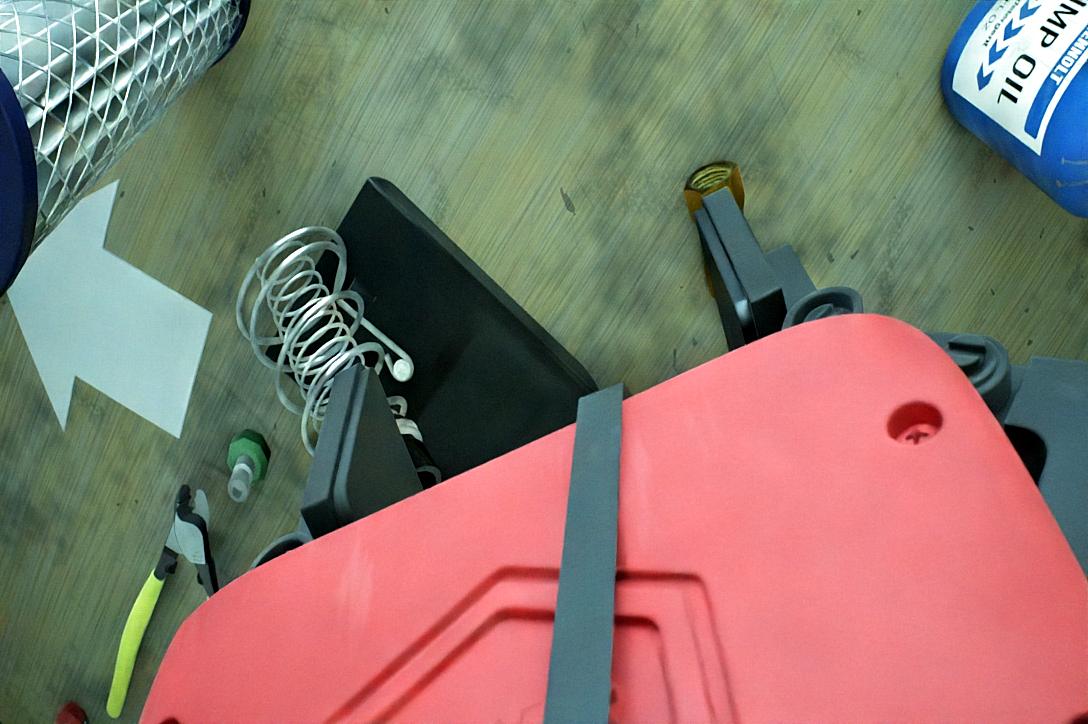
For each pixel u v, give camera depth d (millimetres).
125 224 479
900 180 502
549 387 508
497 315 490
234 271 491
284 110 469
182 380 506
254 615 101
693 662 72
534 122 480
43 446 514
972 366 115
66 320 491
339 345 460
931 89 488
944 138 497
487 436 515
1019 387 114
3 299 486
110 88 290
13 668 562
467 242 496
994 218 512
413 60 467
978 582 68
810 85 484
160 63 348
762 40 475
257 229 486
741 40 475
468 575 92
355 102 471
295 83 466
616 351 519
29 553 535
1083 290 531
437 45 466
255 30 456
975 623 65
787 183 498
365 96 470
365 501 152
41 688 567
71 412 509
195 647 101
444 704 80
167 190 476
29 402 505
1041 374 114
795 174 497
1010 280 524
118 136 306
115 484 524
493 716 77
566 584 81
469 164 484
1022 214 513
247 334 442
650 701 72
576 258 502
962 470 78
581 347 517
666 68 477
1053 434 105
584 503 90
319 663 90
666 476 92
